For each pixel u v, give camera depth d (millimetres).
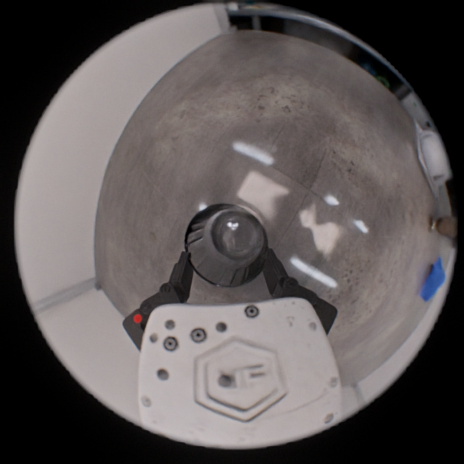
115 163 245
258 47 137
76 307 173
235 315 56
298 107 160
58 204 126
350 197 163
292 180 180
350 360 178
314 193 176
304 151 171
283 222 189
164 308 56
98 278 333
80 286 243
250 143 184
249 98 173
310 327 52
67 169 123
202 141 197
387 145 122
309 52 110
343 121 144
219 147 193
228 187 198
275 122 172
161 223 226
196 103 190
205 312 57
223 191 200
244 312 58
